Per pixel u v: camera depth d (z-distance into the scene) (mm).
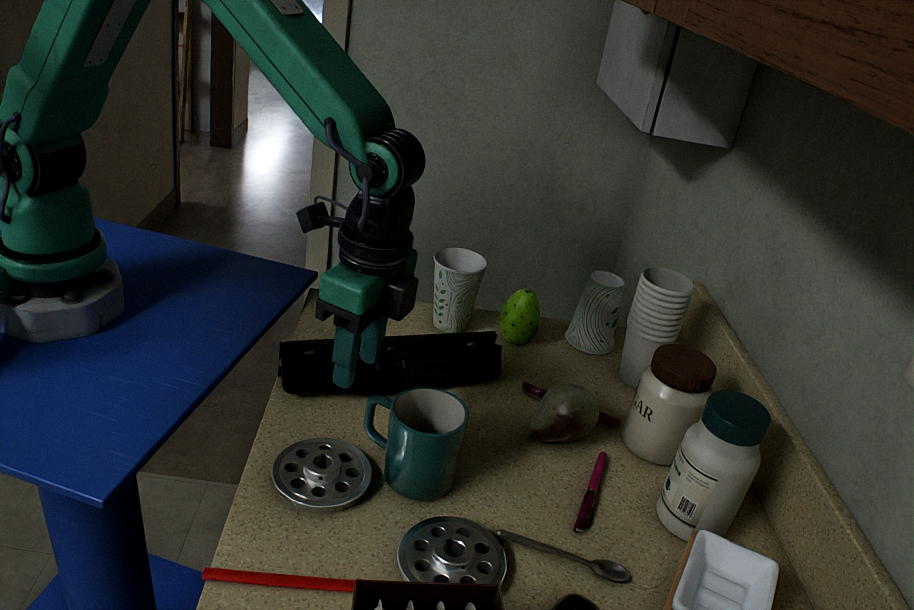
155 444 709
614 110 1424
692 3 415
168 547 1672
